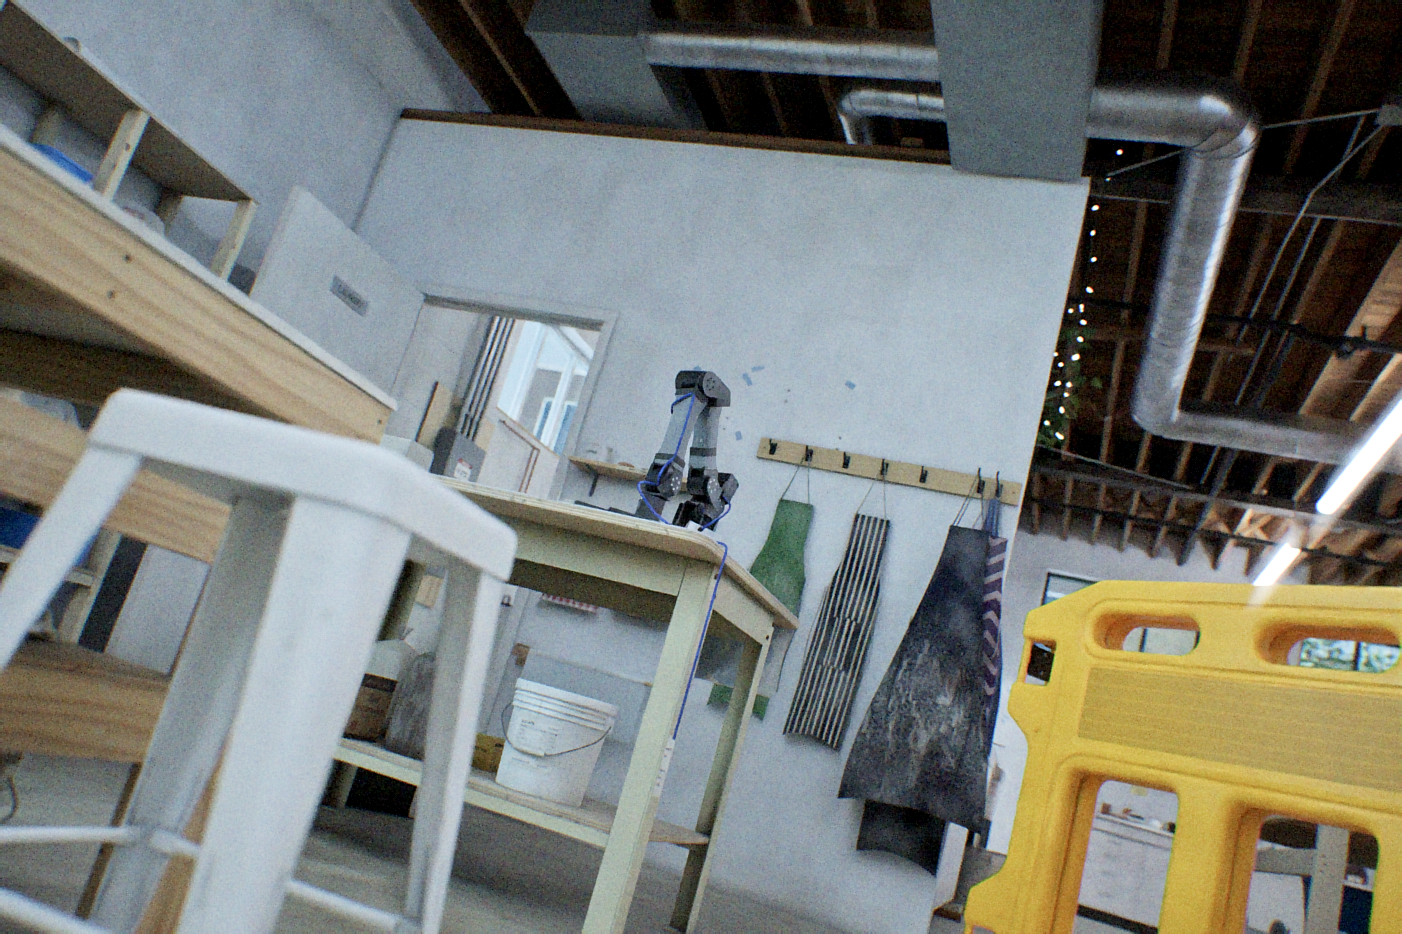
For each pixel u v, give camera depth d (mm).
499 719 4459
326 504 909
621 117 5199
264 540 1252
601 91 5037
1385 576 10138
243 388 1338
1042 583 11170
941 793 3756
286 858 837
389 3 5505
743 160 4956
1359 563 9056
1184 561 10775
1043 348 4299
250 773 832
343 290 4676
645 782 2383
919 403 4372
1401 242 4981
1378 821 1703
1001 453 4218
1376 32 4246
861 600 4149
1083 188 4457
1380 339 6368
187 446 952
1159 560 10923
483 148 5402
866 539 4225
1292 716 1871
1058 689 2288
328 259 4562
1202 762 1973
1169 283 5120
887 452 4346
